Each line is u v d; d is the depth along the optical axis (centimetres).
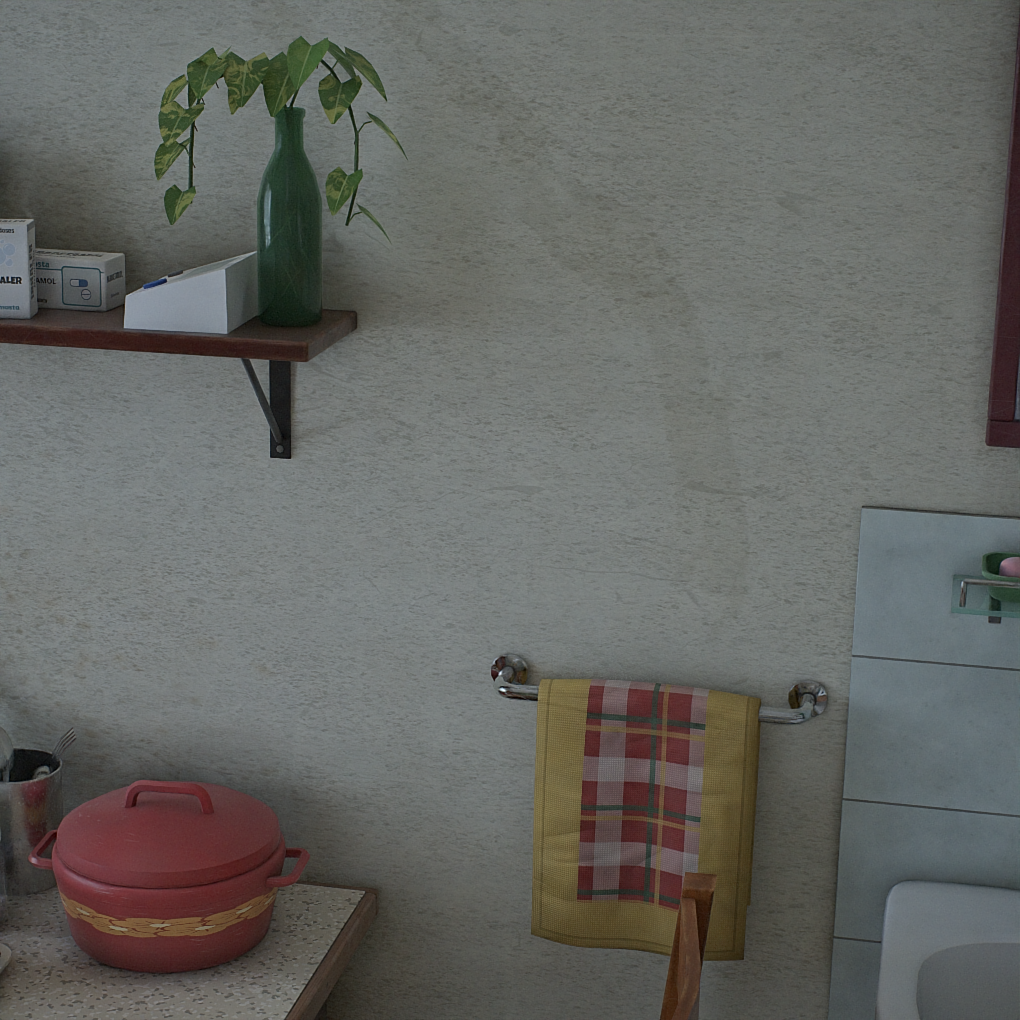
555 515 219.3
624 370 214.0
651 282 211.3
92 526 230.0
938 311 206.4
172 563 229.2
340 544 224.8
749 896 219.8
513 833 229.2
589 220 210.9
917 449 210.1
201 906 209.4
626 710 215.0
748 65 204.1
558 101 208.6
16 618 234.7
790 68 203.4
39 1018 203.6
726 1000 229.1
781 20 202.5
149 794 221.3
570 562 220.3
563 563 220.4
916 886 218.3
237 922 212.9
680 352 212.4
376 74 200.2
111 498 228.8
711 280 210.0
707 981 229.0
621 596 220.1
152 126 217.5
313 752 231.5
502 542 221.2
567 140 209.4
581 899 220.5
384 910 234.6
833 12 201.3
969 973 207.8
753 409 212.4
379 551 224.1
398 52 210.6
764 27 203.0
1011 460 208.5
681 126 206.8
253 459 224.4
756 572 216.5
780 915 225.4
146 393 224.9
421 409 219.3
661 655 220.8
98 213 221.0
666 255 210.3
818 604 216.0
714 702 213.5
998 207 202.8
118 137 218.5
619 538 218.6
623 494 217.3
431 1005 236.4
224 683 231.6
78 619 233.2
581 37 206.6
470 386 217.7
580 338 214.1
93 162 219.7
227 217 218.3
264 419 223.0
